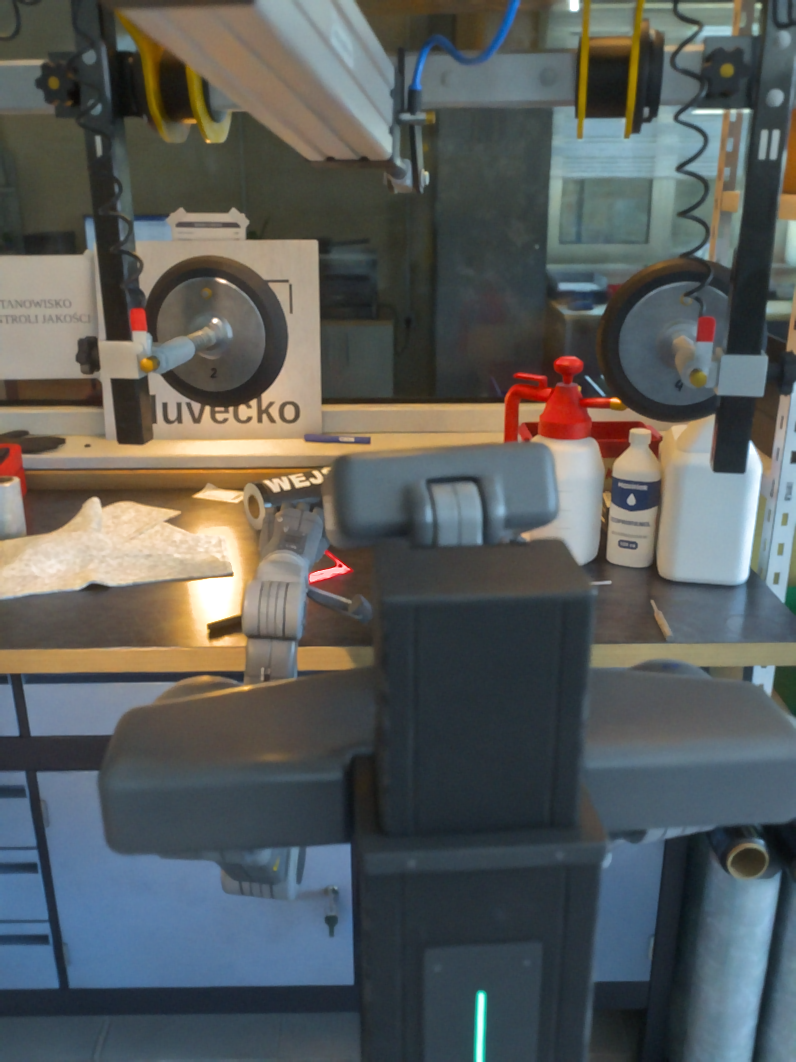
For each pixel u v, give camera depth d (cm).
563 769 63.5
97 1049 172.3
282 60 67.6
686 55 110.7
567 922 65.9
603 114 115.4
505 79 114.8
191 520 178.5
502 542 131.6
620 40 111.8
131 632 136.0
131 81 121.0
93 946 153.4
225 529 174.0
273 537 124.2
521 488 76.9
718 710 78.3
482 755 62.6
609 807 74.5
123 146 123.4
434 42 97.2
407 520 75.0
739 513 145.2
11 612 142.2
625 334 136.8
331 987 157.2
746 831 135.4
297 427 205.7
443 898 64.5
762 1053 153.5
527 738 62.5
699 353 112.4
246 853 87.1
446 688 60.8
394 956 65.9
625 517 154.5
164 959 154.5
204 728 76.1
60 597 147.0
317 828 73.2
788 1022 148.1
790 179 163.0
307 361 203.1
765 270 112.6
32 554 155.1
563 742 62.8
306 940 153.6
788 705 172.6
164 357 128.6
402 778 62.8
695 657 133.3
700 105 111.6
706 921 145.4
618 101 113.1
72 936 152.7
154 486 195.3
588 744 74.0
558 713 62.1
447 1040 68.5
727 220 180.7
